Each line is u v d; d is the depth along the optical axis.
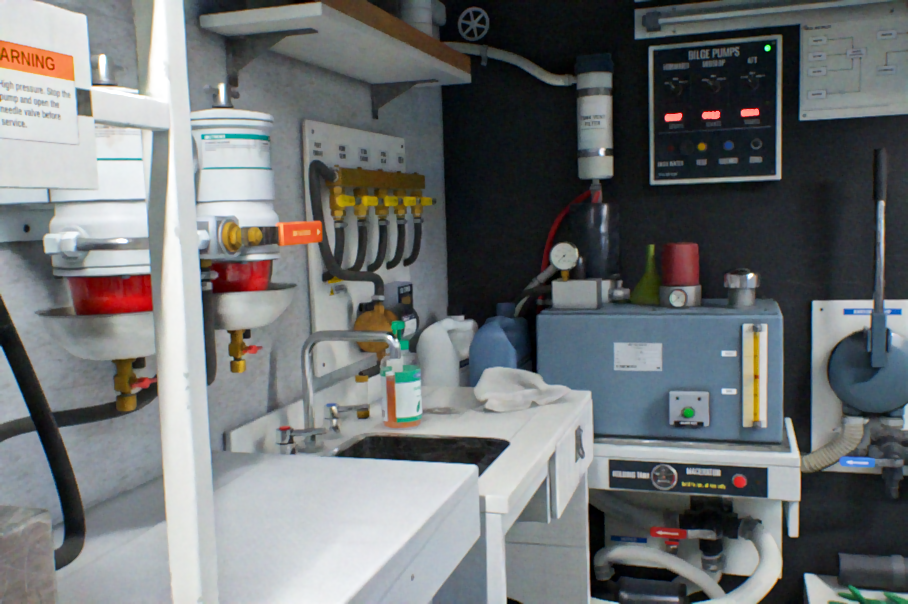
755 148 2.048
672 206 2.166
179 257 0.609
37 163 0.485
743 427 1.869
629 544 2.272
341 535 0.938
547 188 2.250
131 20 1.133
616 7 2.156
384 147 1.906
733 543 2.194
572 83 2.152
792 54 2.051
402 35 1.506
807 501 2.141
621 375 1.934
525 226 2.280
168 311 0.615
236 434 1.339
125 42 1.121
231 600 0.788
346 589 0.802
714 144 2.076
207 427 0.640
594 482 1.936
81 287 0.852
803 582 2.166
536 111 2.240
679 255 1.969
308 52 1.485
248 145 1.039
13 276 0.949
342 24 1.281
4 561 0.529
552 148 2.236
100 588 0.824
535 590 1.952
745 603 1.942
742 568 2.194
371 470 1.173
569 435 1.625
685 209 2.157
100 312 0.854
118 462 1.109
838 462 2.101
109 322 0.825
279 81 1.496
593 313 1.949
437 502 1.034
